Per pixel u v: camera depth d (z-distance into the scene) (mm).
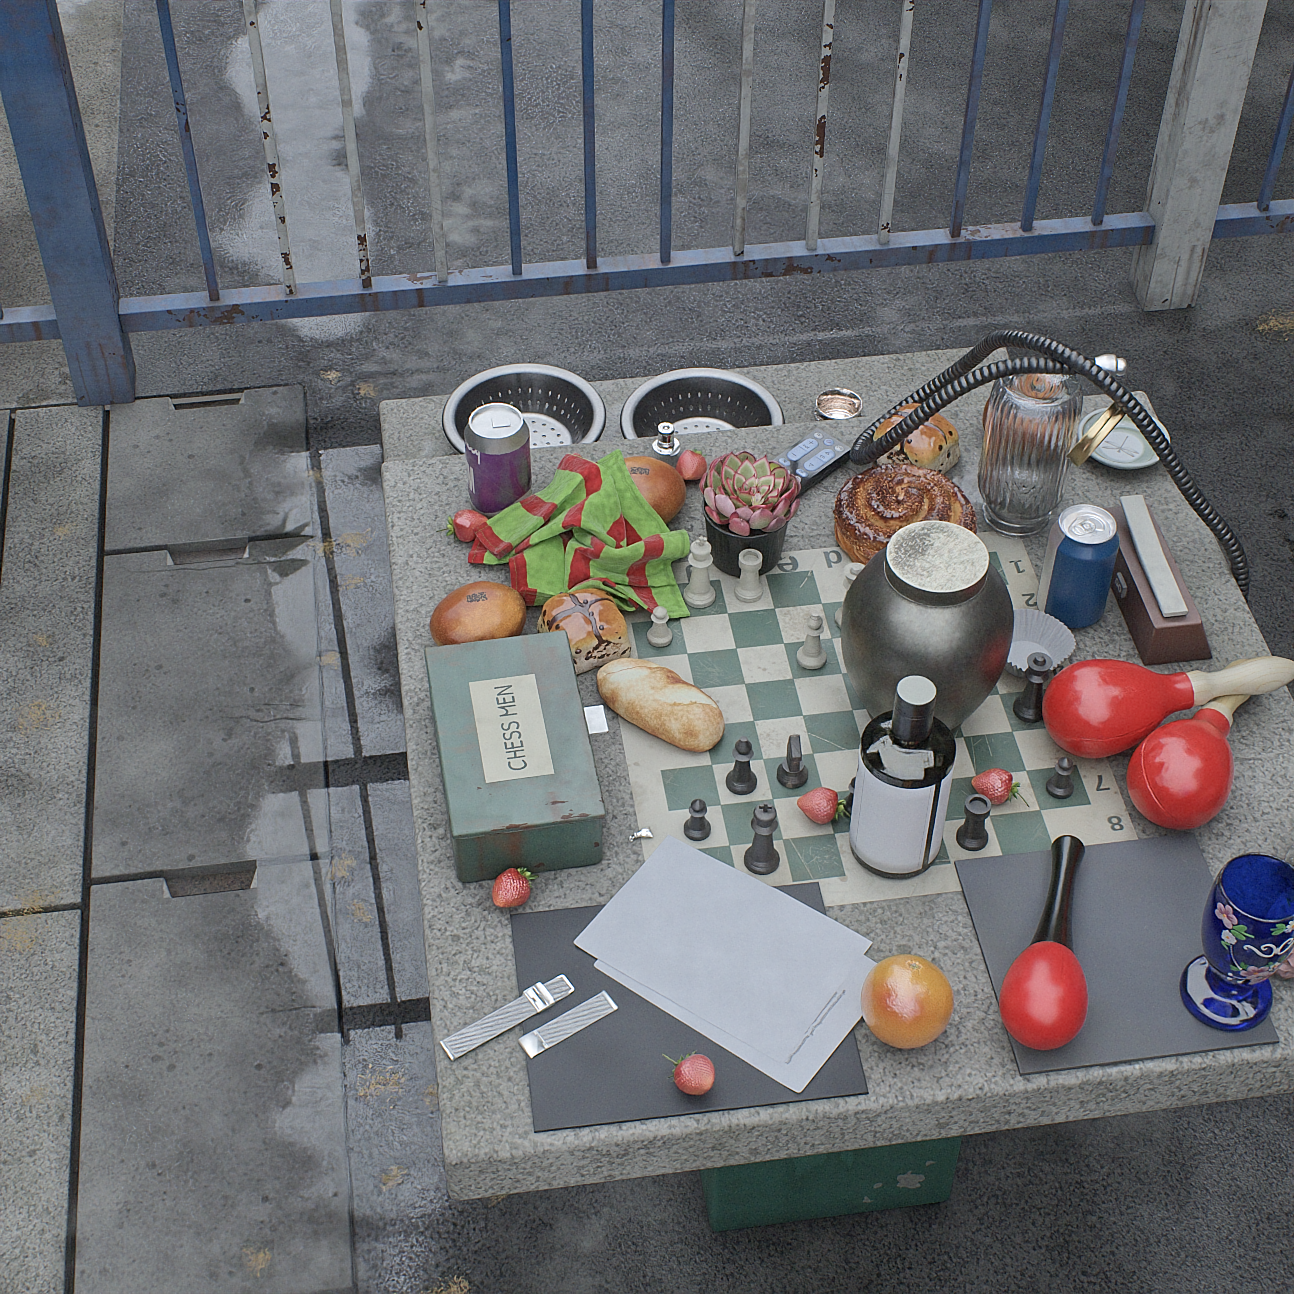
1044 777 1940
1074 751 1923
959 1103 1719
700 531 2164
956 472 2227
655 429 2698
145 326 3337
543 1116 1691
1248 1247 2401
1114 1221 2422
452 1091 1711
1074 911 1830
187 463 3311
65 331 3292
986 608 1855
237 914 2715
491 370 2712
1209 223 3467
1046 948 1730
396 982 2644
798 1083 1711
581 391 2690
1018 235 3463
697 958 1795
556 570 2102
